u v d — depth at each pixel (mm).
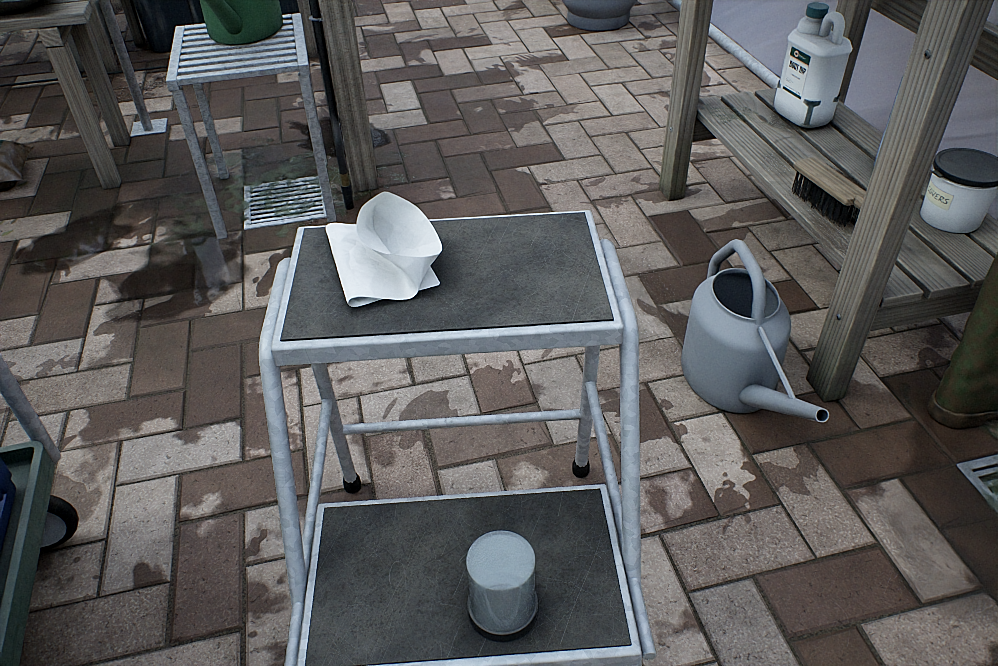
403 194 2088
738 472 1369
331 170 2193
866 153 1725
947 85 1078
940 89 1079
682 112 1868
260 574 1242
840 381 1453
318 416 1493
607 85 2567
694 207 2007
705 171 2139
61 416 1510
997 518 1286
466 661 845
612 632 862
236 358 1622
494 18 3048
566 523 970
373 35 2952
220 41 1813
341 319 846
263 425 1479
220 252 1904
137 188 2146
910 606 1175
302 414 1503
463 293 874
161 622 1184
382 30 2982
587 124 2362
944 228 1476
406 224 935
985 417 1416
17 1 1819
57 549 1289
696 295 1473
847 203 1456
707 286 1462
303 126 2396
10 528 1094
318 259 930
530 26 2976
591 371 1169
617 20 2906
